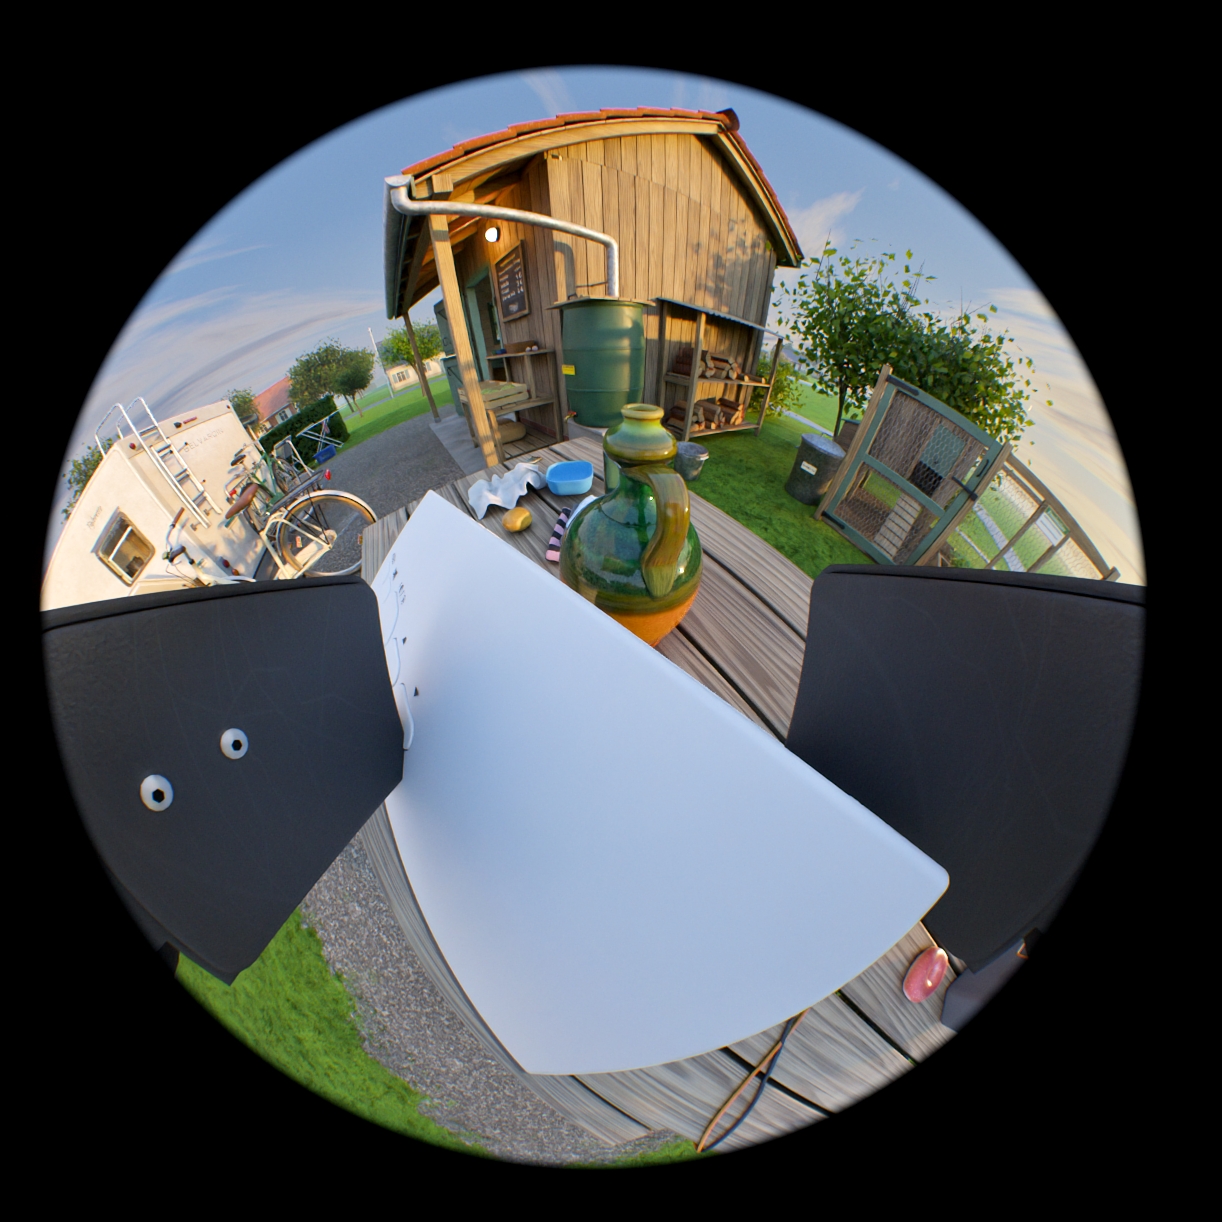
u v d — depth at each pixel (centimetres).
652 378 199.0
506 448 221.2
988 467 44.0
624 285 119.0
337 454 413.3
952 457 85.3
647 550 18.5
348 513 214.8
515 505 53.9
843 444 175.2
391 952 41.5
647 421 15.1
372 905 52.4
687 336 175.1
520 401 173.2
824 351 183.6
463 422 349.8
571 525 24.6
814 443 147.3
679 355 189.5
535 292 121.1
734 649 33.4
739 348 206.5
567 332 116.6
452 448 276.1
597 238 71.7
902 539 135.1
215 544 100.9
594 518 22.1
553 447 71.5
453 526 5.2
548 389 191.1
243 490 117.0
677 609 24.0
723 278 129.9
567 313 106.9
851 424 156.8
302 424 373.0
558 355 153.7
